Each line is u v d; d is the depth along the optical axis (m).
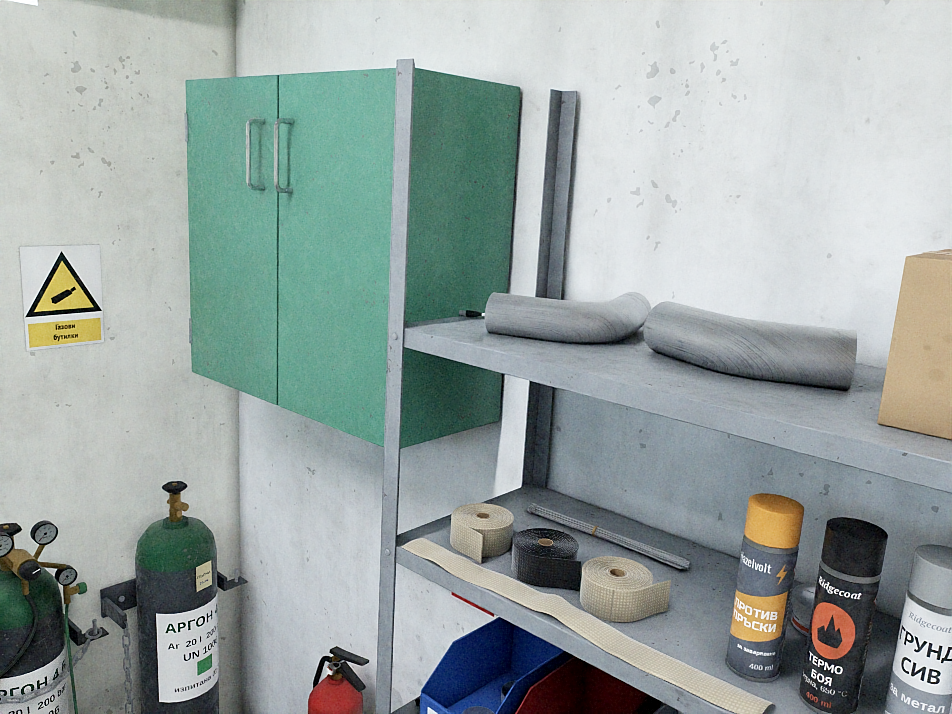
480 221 1.517
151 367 2.146
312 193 1.510
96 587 2.148
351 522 2.075
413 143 1.358
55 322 1.941
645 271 1.413
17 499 1.956
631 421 1.472
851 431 0.835
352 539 2.081
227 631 2.492
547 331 1.184
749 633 1.002
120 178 1.993
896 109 1.119
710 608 1.179
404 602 1.972
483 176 1.500
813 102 1.191
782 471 1.293
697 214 1.335
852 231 1.177
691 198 1.339
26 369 1.915
